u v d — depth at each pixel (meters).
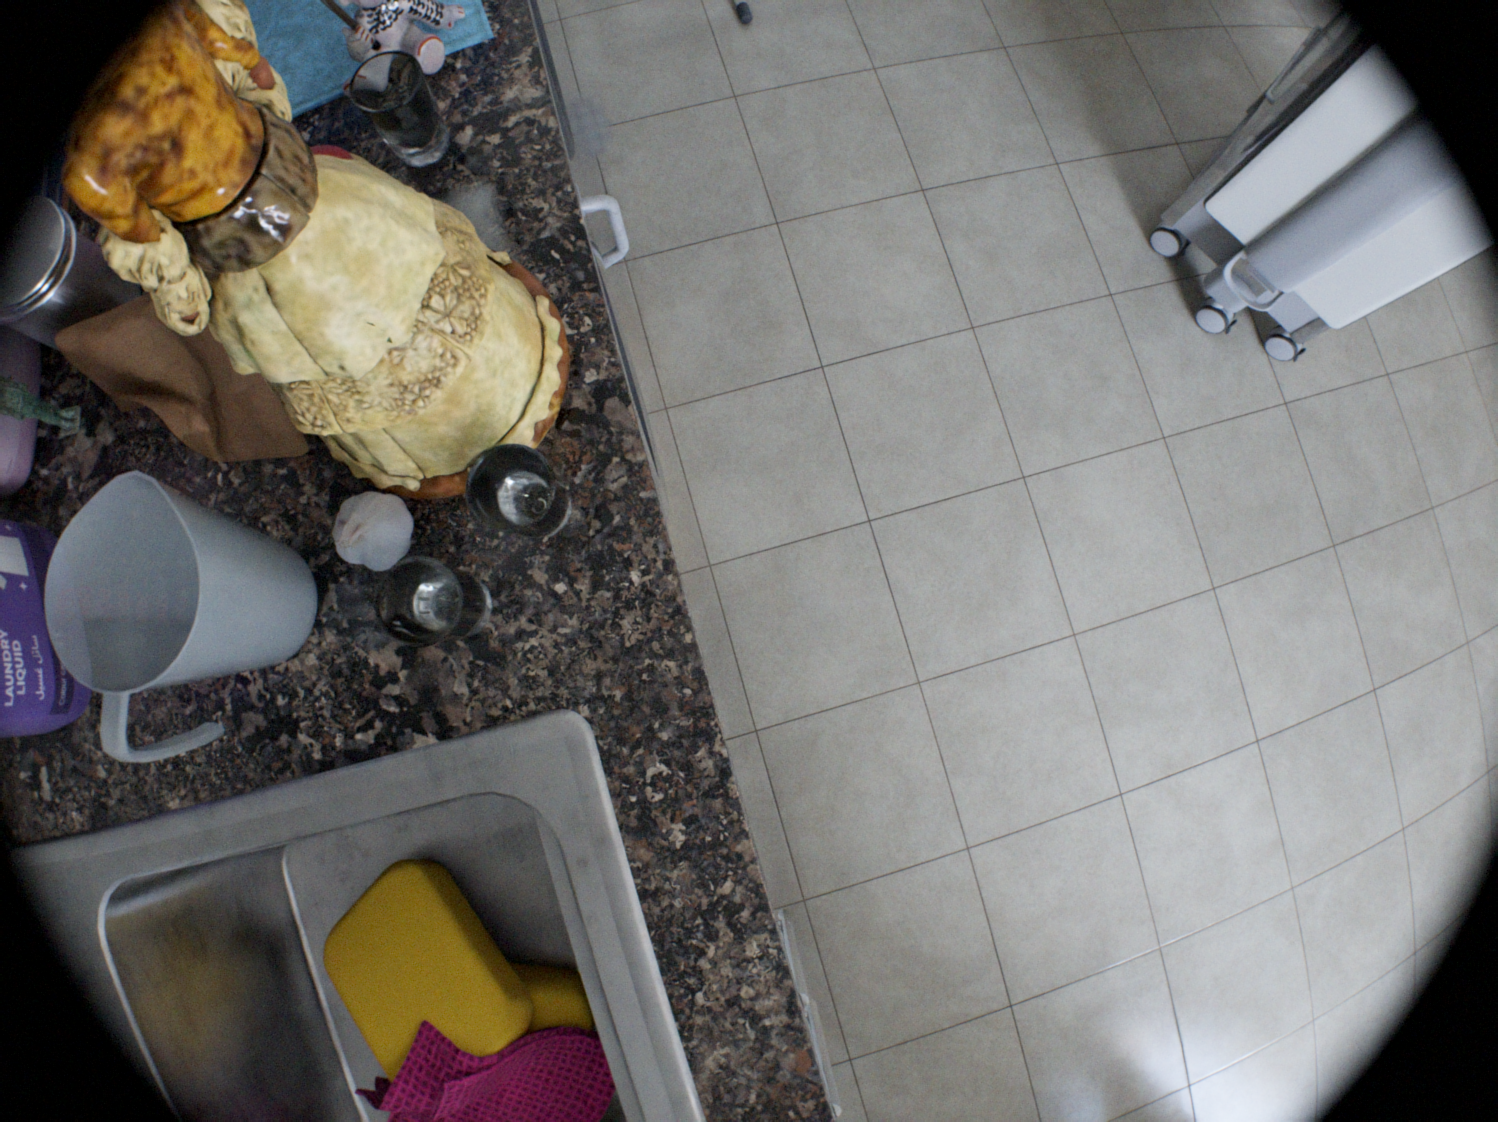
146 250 0.207
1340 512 1.411
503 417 0.422
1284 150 0.983
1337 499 1.414
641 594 0.456
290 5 0.500
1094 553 1.385
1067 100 1.508
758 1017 0.426
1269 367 1.445
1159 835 1.322
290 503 0.457
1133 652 1.363
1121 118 1.508
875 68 1.502
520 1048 0.539
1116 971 1.288
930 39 1.517
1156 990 1.285
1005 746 1.336
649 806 0.440
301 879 0.634
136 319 0.396
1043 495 1.396
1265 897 1.311
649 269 1.430
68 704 0.412
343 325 0.294
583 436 0.467
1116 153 1.495
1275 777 1.340
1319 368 1.449
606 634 0.452
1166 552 1.389
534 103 0.496
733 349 1.414
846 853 1.305
